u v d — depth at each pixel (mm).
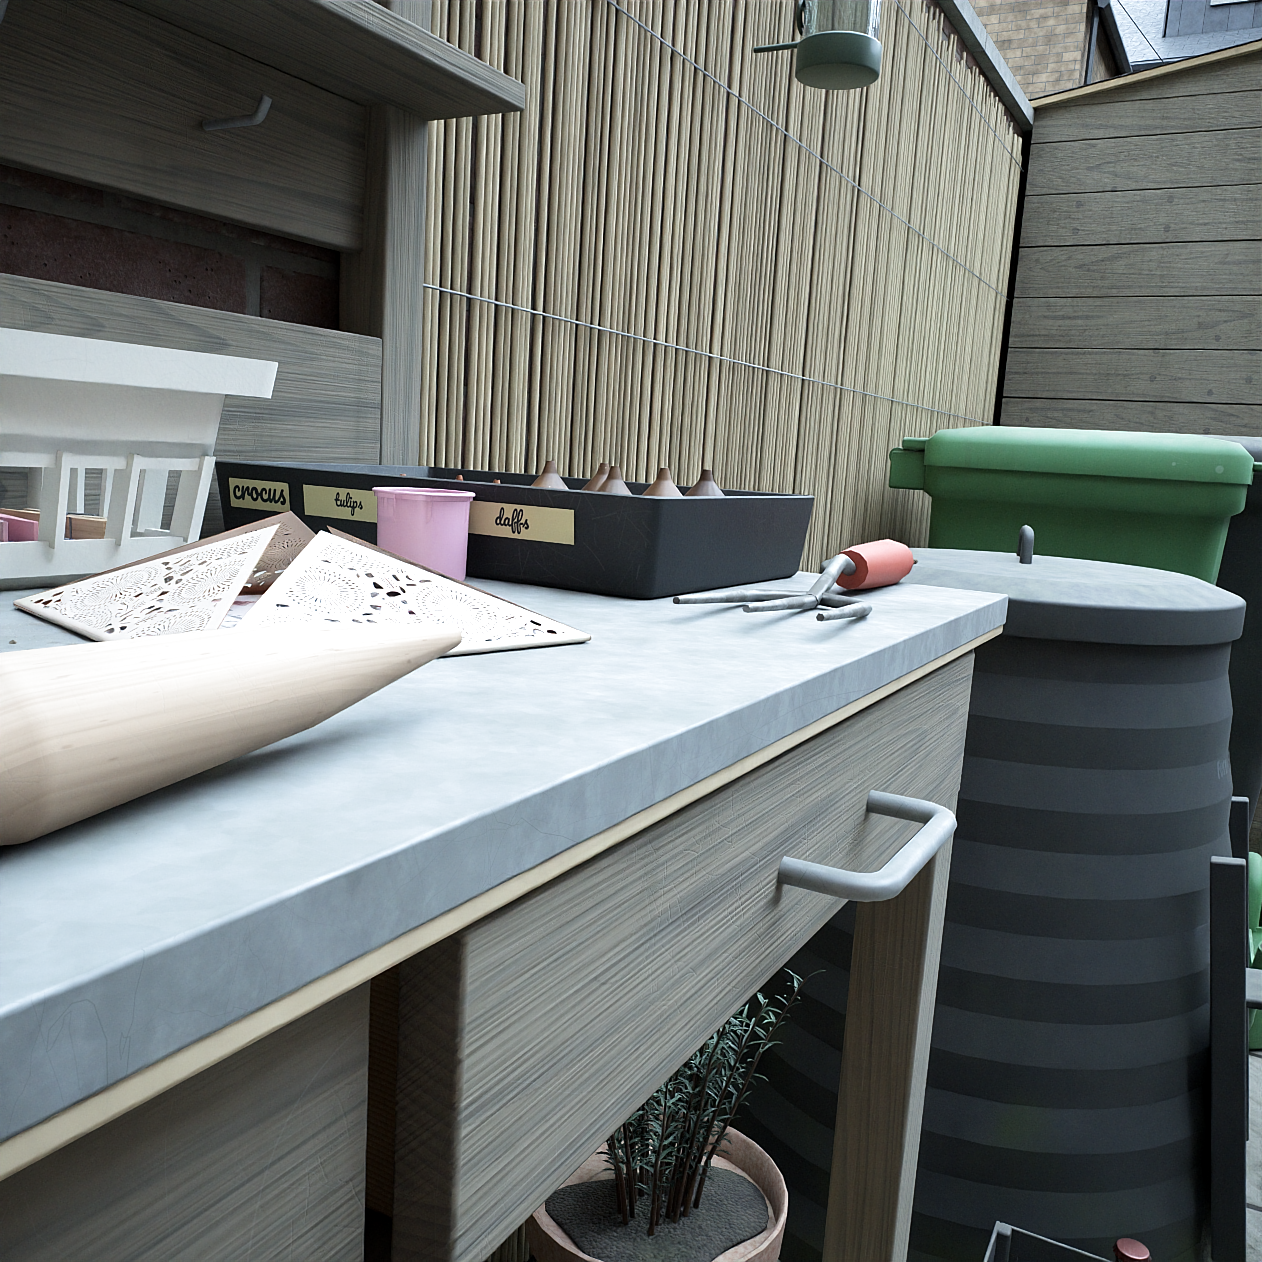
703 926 335
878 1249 708
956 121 2161
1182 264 2600
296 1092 213
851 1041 701
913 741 532
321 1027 216
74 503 566
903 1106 689
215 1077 194
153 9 638
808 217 1586
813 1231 1296
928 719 552
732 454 1464
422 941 208
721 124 1317
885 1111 696
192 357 471
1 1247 162
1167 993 1217
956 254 2308
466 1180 239
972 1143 1207
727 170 1340
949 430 1825
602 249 1159
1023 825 1192
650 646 413
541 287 1039
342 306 833
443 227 916
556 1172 274
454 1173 236
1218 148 2540
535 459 1068
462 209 931
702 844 327
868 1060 697
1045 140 2711
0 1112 136
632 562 535
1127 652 1183
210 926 162
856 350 1836
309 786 226
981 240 2469
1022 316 2780
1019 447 1757
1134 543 1712
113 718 187
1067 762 1187
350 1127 228
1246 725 2131
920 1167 1231
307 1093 215
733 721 322
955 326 2363
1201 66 2537
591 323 1132
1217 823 1264
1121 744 1186
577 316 1112
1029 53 9744
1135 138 2617
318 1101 218
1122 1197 1212
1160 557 1698
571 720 294
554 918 257
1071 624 1167
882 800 472
